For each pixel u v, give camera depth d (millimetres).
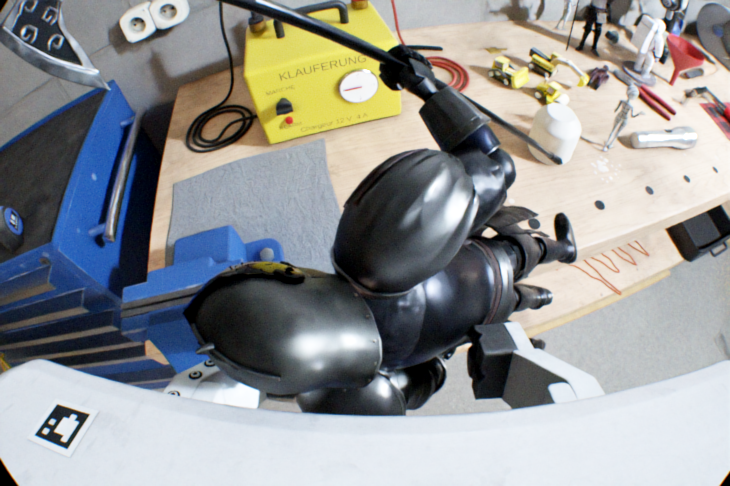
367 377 68
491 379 97
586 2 751
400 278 74
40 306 518
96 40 571
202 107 682
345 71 501
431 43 731
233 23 667
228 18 653
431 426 59
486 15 774
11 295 430
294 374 59
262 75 472
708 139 543
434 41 735
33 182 527
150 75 700
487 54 698
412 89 91
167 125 829
